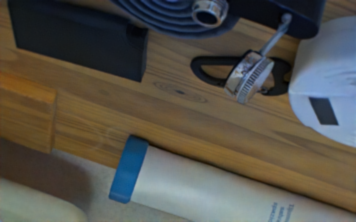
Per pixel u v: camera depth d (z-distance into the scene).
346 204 0.692
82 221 0.652
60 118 0.707
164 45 0.541
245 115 0.598
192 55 0.542
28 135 0.725
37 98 0.647
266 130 0.610
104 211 0.768
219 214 0.670
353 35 0.437
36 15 0.527
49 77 0.638
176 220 0.777
